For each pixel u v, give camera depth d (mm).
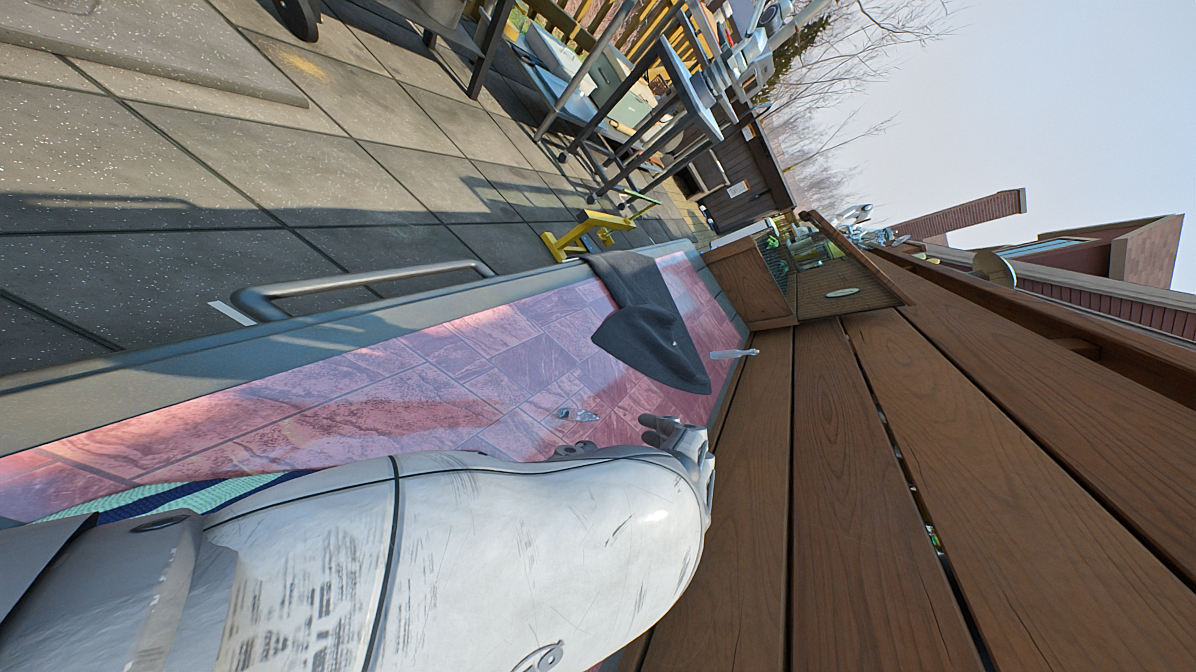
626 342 420
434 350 228
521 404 267
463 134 1100
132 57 525
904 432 437
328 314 193
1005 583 252
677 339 546
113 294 452
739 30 1466
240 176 604
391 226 798
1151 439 311
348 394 182
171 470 130
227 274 545
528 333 300
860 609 271
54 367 123
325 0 873
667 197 2711
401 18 1068
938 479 355
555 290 351
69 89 488
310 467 160
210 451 139
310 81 766
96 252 453
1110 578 233
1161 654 195
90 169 474
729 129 2831
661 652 296
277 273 596
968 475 346
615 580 52
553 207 1362
